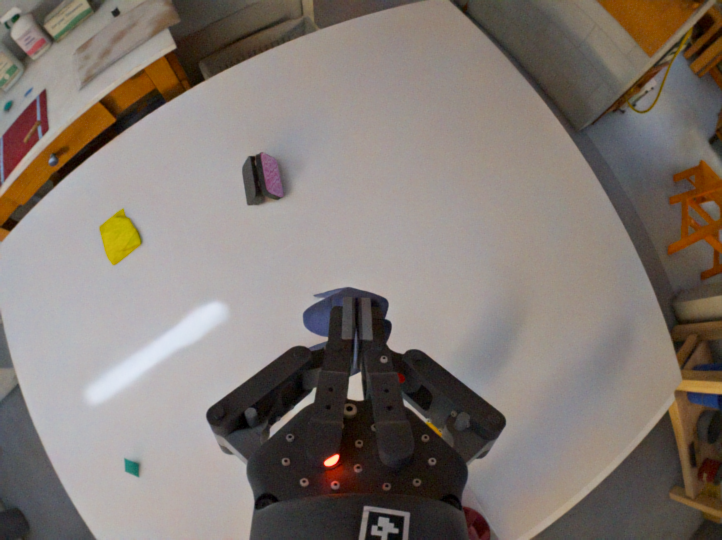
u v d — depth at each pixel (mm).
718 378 848
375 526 74
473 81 752
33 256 634
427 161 708
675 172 1644
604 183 1577
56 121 598
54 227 649
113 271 641
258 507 99
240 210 674
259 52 1423
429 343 648
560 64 1421
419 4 797
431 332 651
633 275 691
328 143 705
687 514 1249
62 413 577
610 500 1292
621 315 674
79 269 637
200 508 568
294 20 1347
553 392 640
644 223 1555
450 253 677
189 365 620
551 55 1433
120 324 624
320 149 702
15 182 614
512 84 759
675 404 1157
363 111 722
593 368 651
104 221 658
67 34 655
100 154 685
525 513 592
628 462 1331
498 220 694
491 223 692
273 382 145
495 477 607
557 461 614
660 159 1648
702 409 1147
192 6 1030
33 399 573
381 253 671
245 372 624
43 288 623
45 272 630
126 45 618
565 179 720
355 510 78
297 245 667
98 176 675
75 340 610
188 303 639
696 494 1056
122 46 615
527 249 687
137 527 543
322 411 129
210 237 662
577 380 646
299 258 663
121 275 641
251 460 114
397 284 663
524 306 667
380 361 160
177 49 1196
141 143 692
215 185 681
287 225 673
